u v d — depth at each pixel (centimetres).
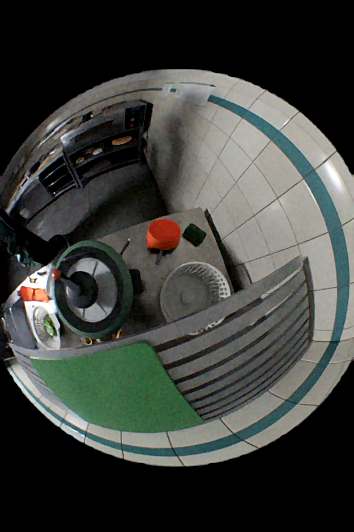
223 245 81.4
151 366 19.2
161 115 69.2
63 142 53.2
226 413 19.9
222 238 80.0
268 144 24.8
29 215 123.9
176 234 67.8
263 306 24.4
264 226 47.3
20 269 125.7
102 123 64.1
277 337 24.2
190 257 75.7
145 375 18.8
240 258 69.9
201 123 44.9
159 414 17.3
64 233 150.2
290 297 26.7
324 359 12.6
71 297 37.2
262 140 25.7
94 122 56.4
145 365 19.1
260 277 59.0
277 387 21.6
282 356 25.0
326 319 23.0
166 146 95.1
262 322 24.0
